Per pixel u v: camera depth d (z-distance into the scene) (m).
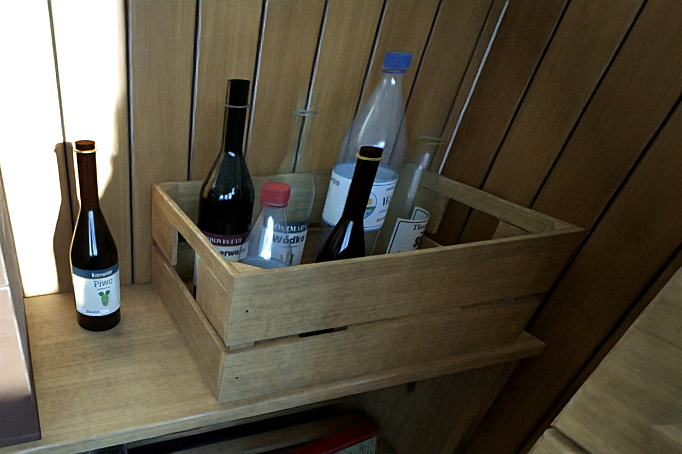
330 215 0.680
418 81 0.725
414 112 0.755
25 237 0.693
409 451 0.920
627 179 0.597
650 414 0.206
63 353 0.633
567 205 0.657
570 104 0.637
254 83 0.659
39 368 0.607
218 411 0.552
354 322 0.540
